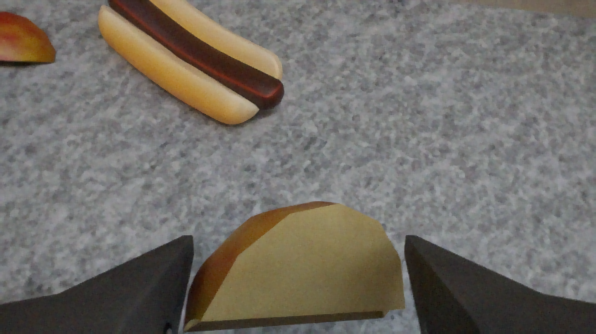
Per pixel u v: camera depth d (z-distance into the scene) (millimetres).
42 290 304
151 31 348
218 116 330
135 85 373
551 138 379
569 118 388
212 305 107
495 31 422
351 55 400
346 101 380
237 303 111
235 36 346
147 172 343
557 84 402
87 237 320
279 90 323
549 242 342
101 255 316
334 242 124
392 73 395
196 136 358
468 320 85
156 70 340
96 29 393
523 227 345
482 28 422
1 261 310
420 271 118
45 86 367
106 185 337
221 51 346
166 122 361
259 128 365
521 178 362
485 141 374
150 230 325
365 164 358
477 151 369
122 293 94
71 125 355
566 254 339
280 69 338
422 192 351
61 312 86
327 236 122
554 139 379
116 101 366
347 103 380
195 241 324
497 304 89
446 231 340
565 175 366
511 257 335
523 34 423
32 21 392
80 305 89
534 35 423
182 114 365
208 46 346
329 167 355
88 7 402
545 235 344
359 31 411
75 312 86
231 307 110
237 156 353
